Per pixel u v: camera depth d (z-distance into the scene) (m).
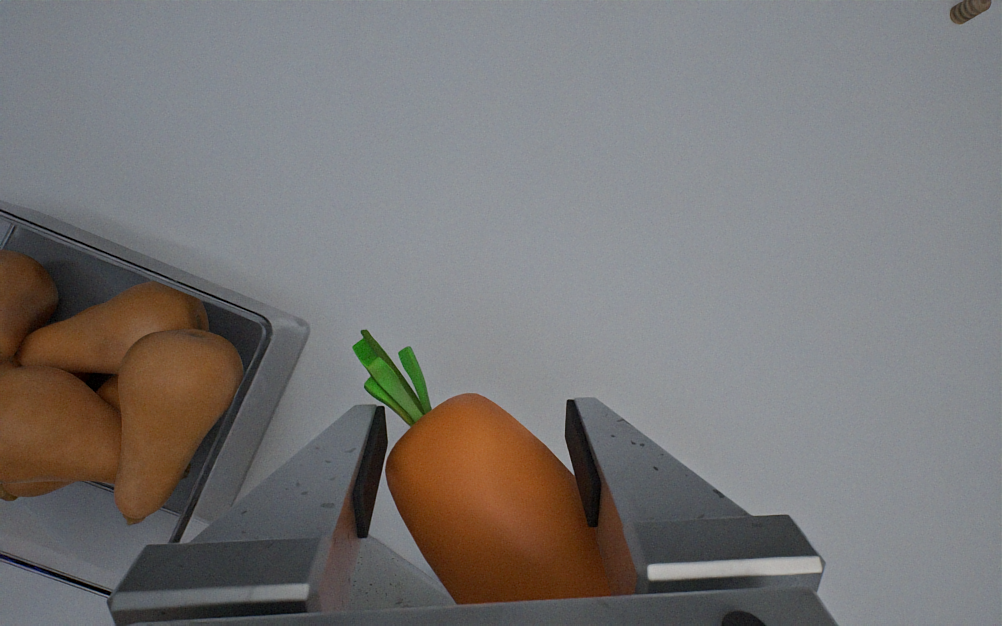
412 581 0.451
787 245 0.518
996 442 0.534
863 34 0.538
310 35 0.474
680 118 0.511
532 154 0.492
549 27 0.500
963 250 0.540
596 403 0.138
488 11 0.494
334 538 0.095
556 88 0.498
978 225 0.543
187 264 0.453
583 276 0.492
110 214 0.448
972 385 0.534
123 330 0.346
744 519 0.093
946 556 0.522
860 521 0.513
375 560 0.448
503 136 0.490
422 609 0.073
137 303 0.353
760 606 0.074
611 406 0.490
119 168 0.450
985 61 0.553
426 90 0.483
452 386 0.474
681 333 0.501
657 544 0.088
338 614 0.073
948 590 0.520
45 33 0.448
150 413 0.305
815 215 0.522
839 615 0.506
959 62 0.549
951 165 0.543
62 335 0.357
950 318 0.534
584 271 0.493
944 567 0.521
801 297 0.517
